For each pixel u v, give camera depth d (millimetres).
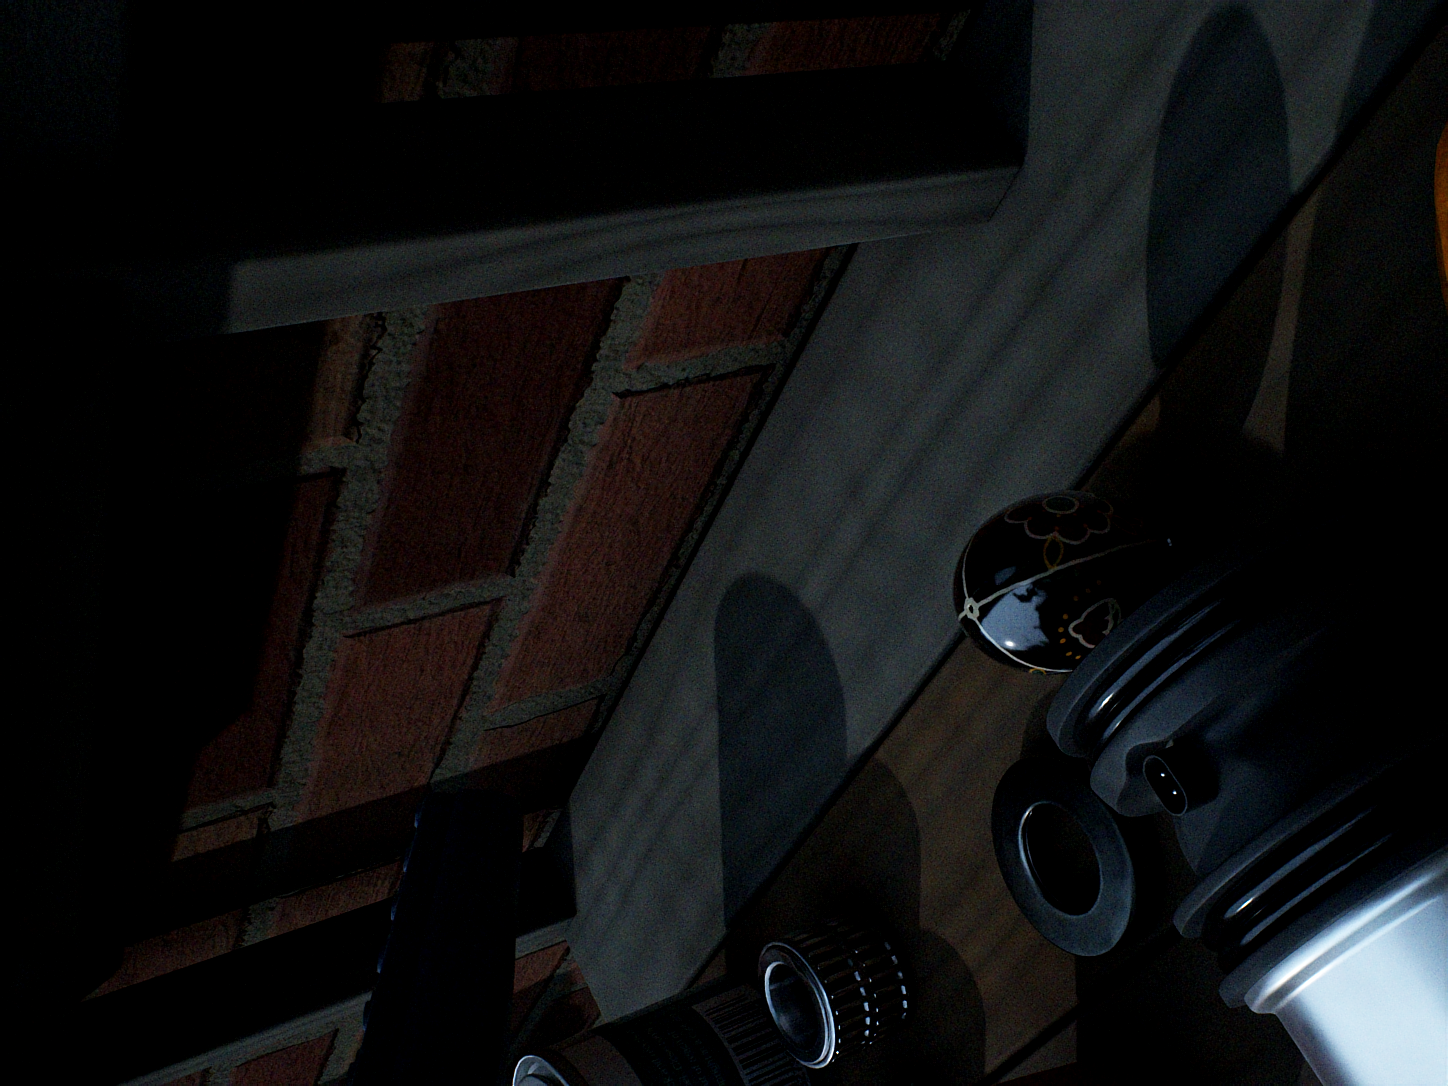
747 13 445
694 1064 640
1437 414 378
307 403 491
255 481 510
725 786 682
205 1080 953
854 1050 599
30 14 302
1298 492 414
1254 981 338
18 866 562
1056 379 472
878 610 568
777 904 671
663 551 682
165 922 747
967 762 548
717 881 707
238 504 516
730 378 595
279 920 809
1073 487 483
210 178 353
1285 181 395
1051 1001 543
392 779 737
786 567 607
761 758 653
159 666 570
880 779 591
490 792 194
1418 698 335
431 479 556
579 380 550
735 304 557
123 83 324
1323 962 327
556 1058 636
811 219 433
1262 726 340
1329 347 396
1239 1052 478
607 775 768
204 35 368
